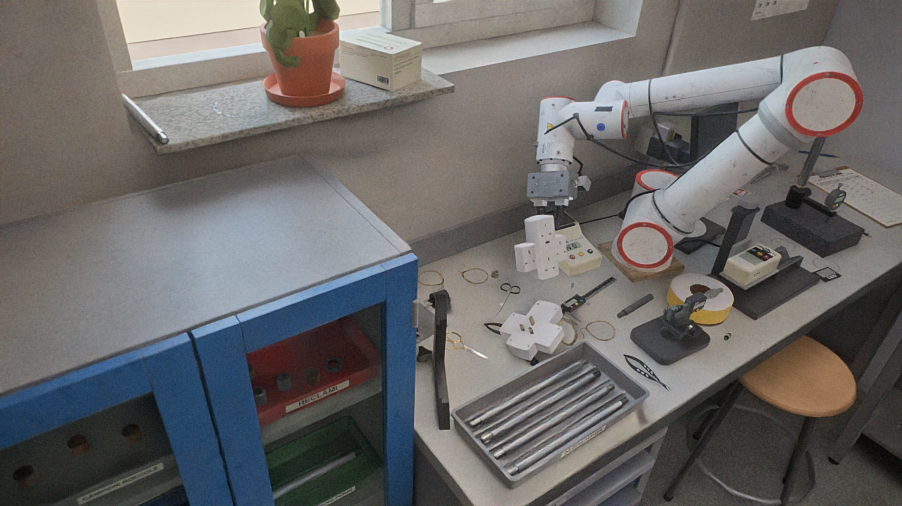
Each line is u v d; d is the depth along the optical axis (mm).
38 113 927
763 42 1955
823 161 2134
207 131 1002
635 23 1585
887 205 1895
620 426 1172
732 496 2068
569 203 1767
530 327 1281
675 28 1653
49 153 962
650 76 1716
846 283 1570
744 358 1335
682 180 1302
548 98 1364
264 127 1034
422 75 1251
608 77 1618
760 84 1256
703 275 1492
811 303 1498
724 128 1562
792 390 1673
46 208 999
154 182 1078
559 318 1328
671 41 1676
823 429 2314
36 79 904
